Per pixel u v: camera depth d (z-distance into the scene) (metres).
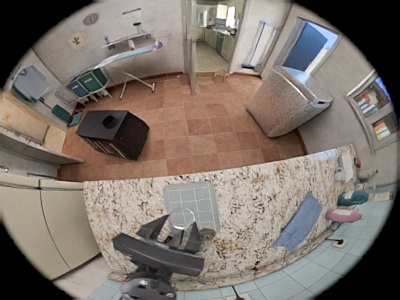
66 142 1.427
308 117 0.839
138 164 1.331
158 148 1.392
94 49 0.691
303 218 0.330
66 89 0.982
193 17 0.352
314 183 0.391
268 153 1.387
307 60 0.892
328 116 0.791
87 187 0.381
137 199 0.379
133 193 0.385
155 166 1.327
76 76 1.047
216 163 1.344
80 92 1.263
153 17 0.454
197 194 0.386
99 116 0.814
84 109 1.652
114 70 1.358
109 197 0.375
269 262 0.273
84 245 0.301
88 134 0.757
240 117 1.542
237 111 1.574
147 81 1.807
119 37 0.674
